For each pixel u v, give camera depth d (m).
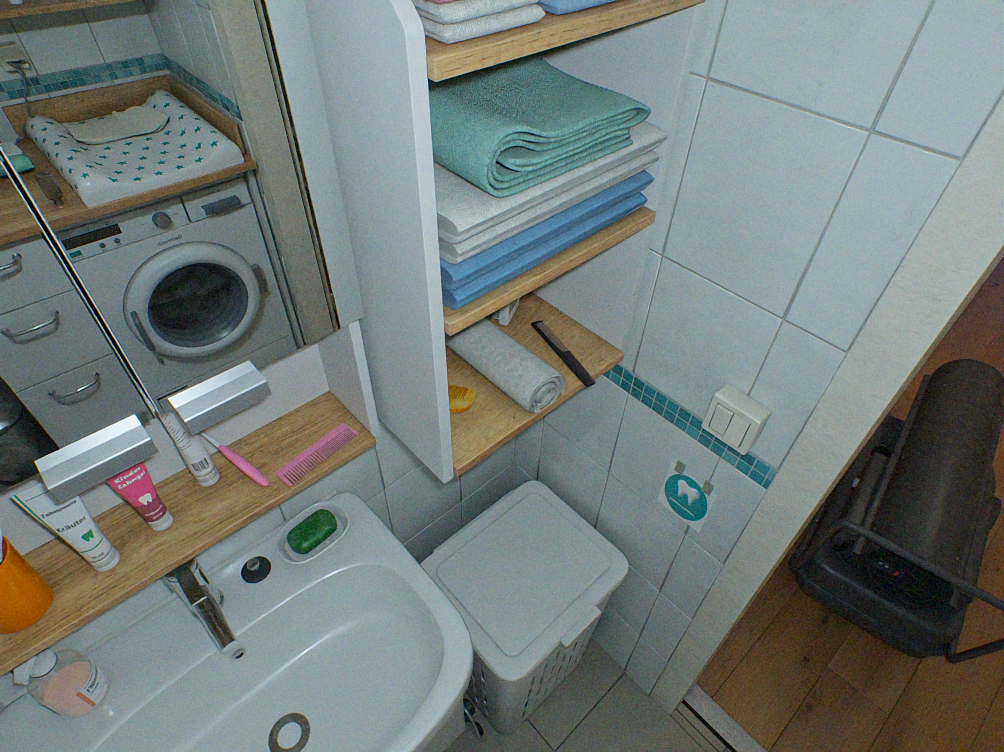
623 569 1.356
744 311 0.855
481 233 0.638
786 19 0.645
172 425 0.753
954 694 1.740
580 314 1.080
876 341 0.740
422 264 0.607
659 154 0.801
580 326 1.086
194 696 0.965
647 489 1.235
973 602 1.933
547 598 1.297
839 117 0.651
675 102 0.750
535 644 1.235
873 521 1.673
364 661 1.070
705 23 0.709
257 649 1.017
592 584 1.329
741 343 0.885
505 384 0.928
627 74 0.781
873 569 1.614
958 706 1.718
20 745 0.857
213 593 0.969
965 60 0.556
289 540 1.043
